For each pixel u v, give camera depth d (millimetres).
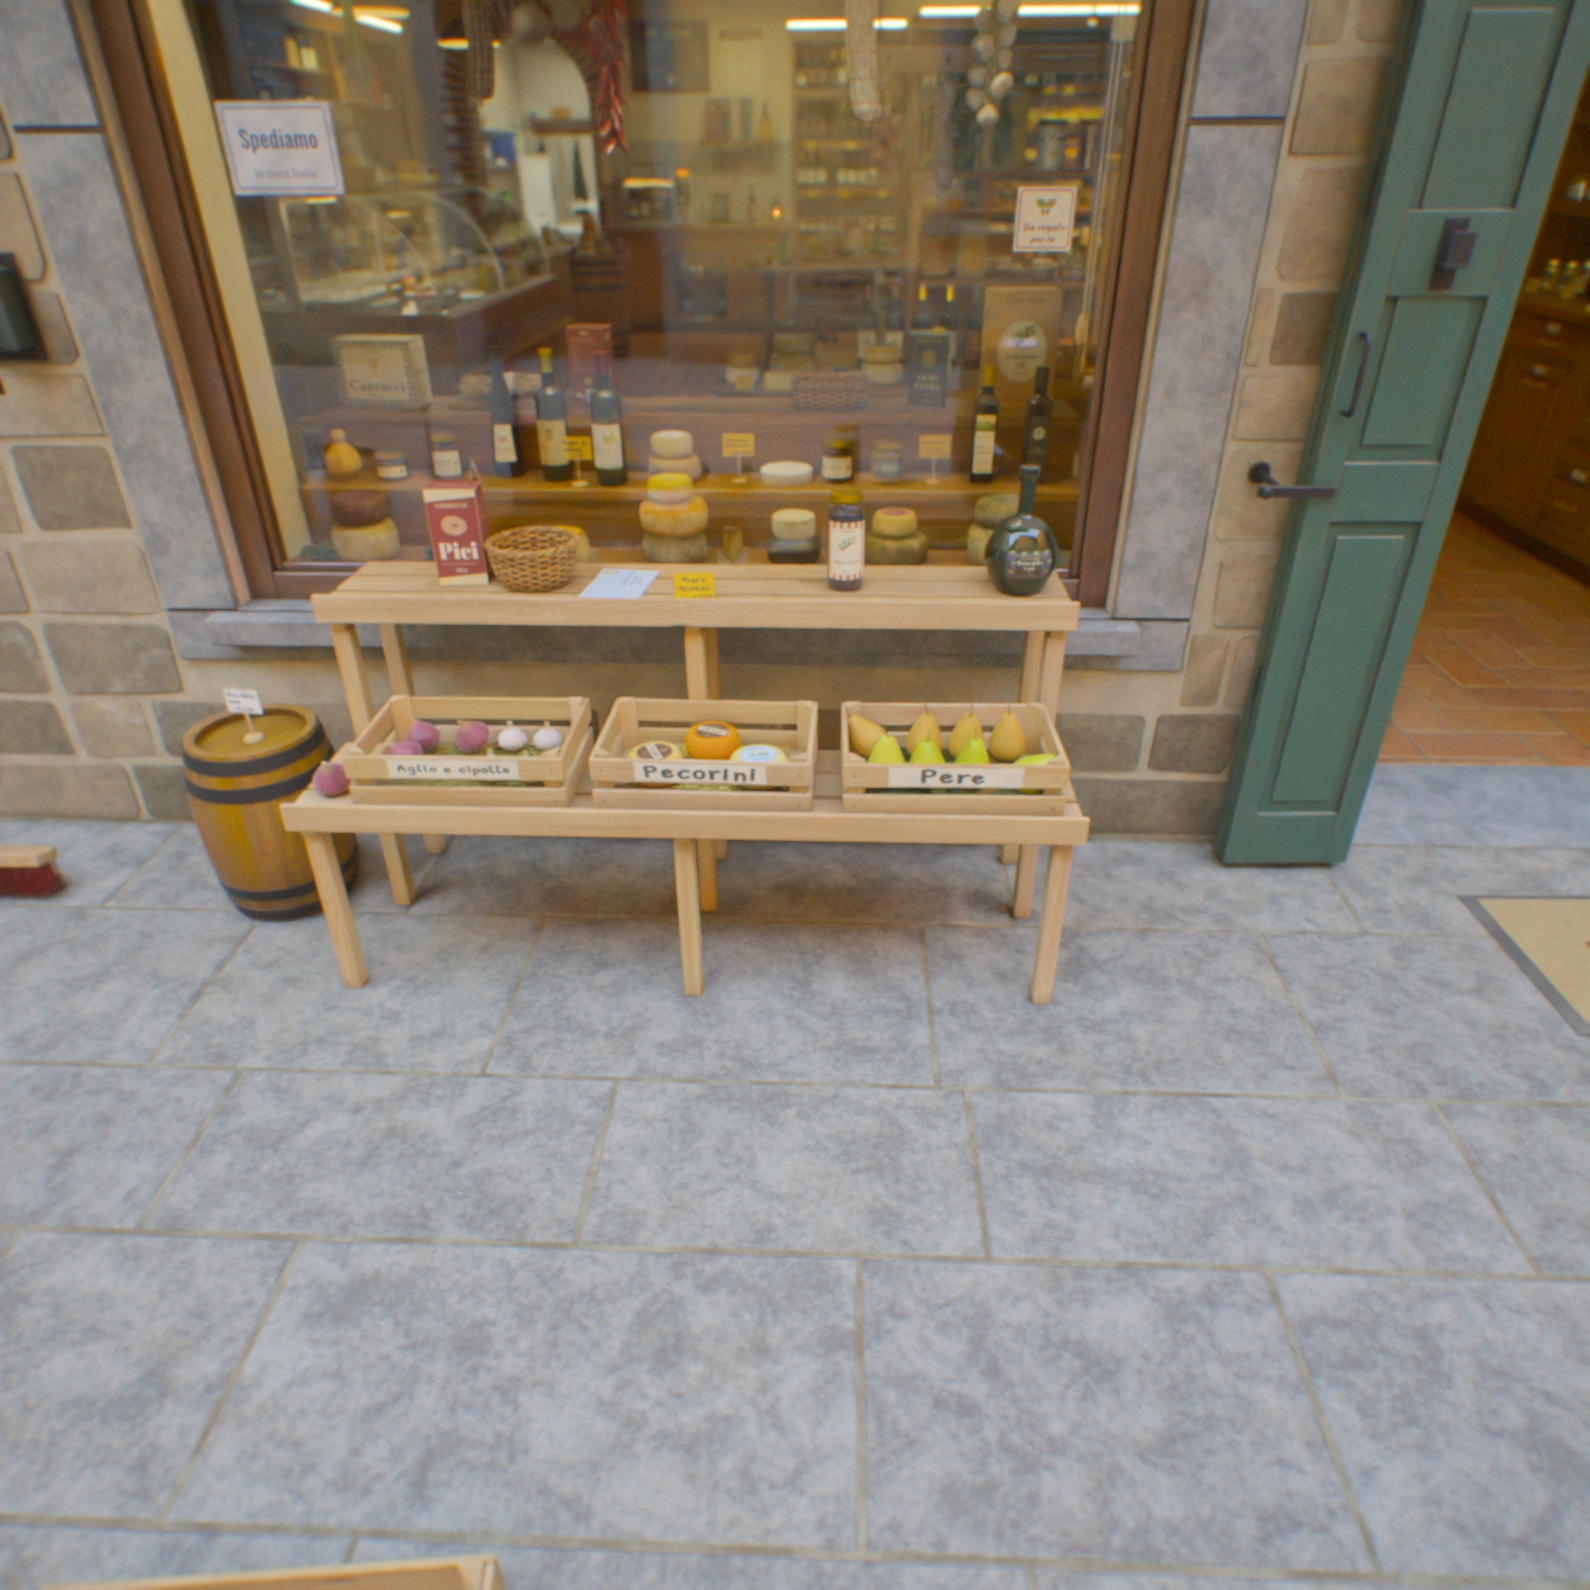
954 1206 1677
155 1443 1372
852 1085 1901
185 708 2511
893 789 1926
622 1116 1837
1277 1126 1812
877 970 2168
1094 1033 2007
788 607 1958
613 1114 1841
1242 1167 1739
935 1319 1514
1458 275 1838
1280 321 2006
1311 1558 1252
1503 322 1876
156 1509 1305
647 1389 1429
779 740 2070
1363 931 2273
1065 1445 1364
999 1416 1396
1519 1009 2058
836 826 1858
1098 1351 1471
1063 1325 1505
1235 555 2229
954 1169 1738
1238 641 2328
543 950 2228
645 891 2407
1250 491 2163
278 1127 1821
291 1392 1428
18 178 1973
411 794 1889
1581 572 4108
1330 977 2141
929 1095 1876
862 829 1859
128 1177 1732
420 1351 1476
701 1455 1356
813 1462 1348
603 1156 1763
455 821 1886
